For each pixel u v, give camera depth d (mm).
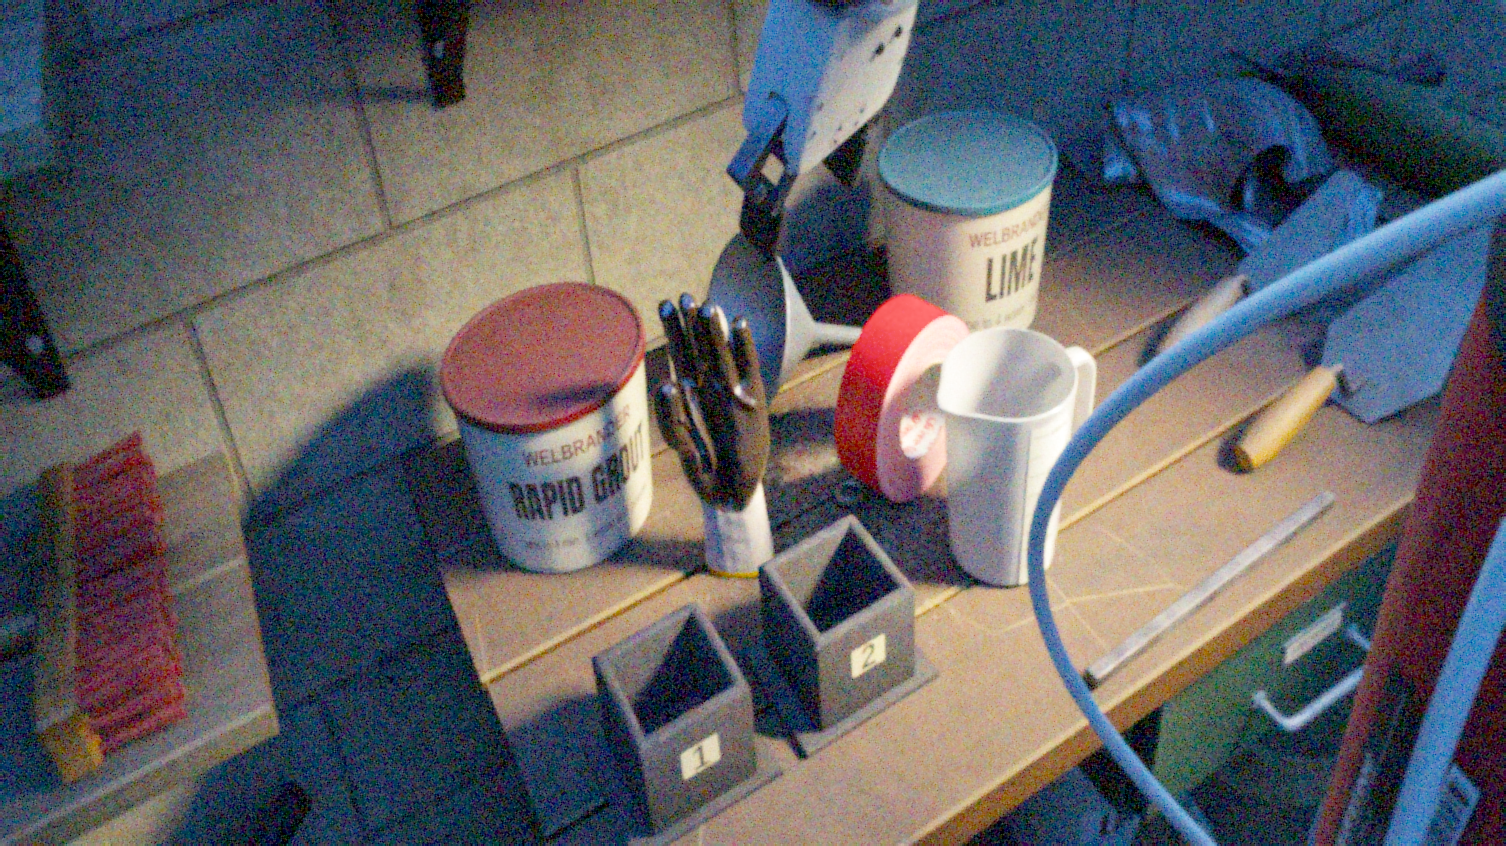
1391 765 256
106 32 939
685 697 913
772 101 634
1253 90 1315
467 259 1180
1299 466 1043
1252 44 1651
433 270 1166
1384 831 260
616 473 1021
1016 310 1211
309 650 1271
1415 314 1097
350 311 1139
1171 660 904
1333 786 293
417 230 1141
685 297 891
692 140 1256
